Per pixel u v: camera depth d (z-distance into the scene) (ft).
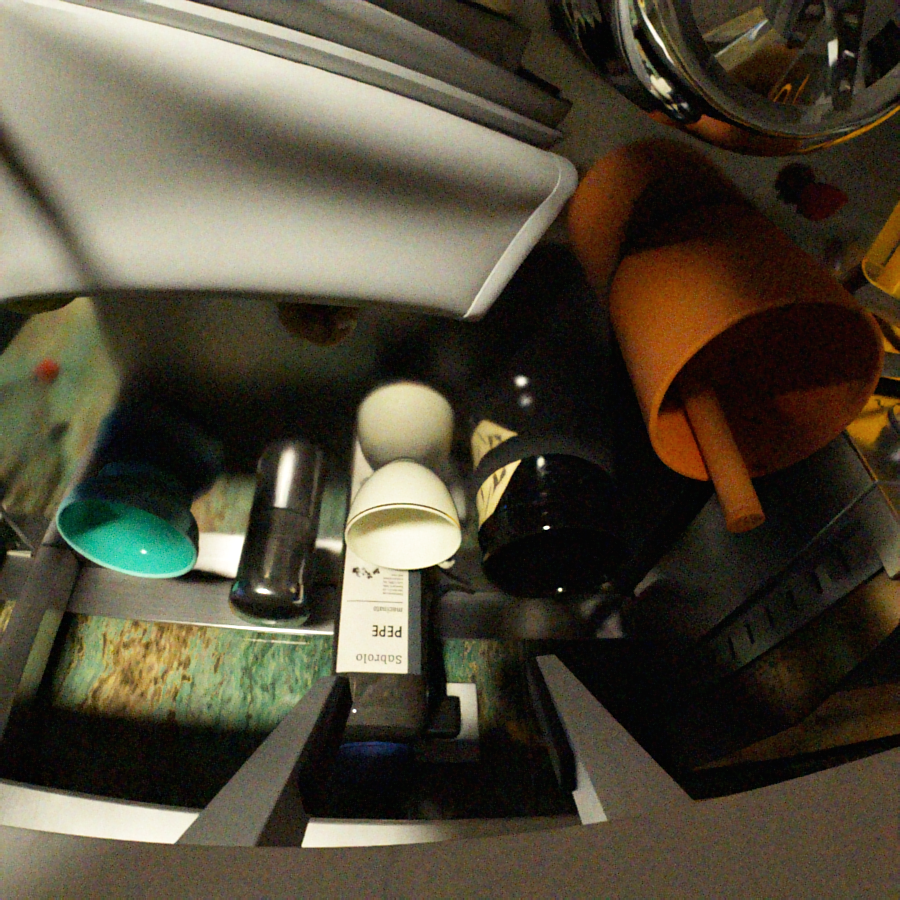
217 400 1.245
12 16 0.305
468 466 1.466
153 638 1.785
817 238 0.935
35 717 1.520
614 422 1.347
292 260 0.660
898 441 1.021
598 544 1.514
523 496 1.305
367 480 1.353
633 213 0.916
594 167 0.851
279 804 0.192
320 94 0.485
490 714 1.795
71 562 1.768
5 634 1.503
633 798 0.170
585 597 2.082
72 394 1.199
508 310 1.084
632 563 1.923
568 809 1.608
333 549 1.777
